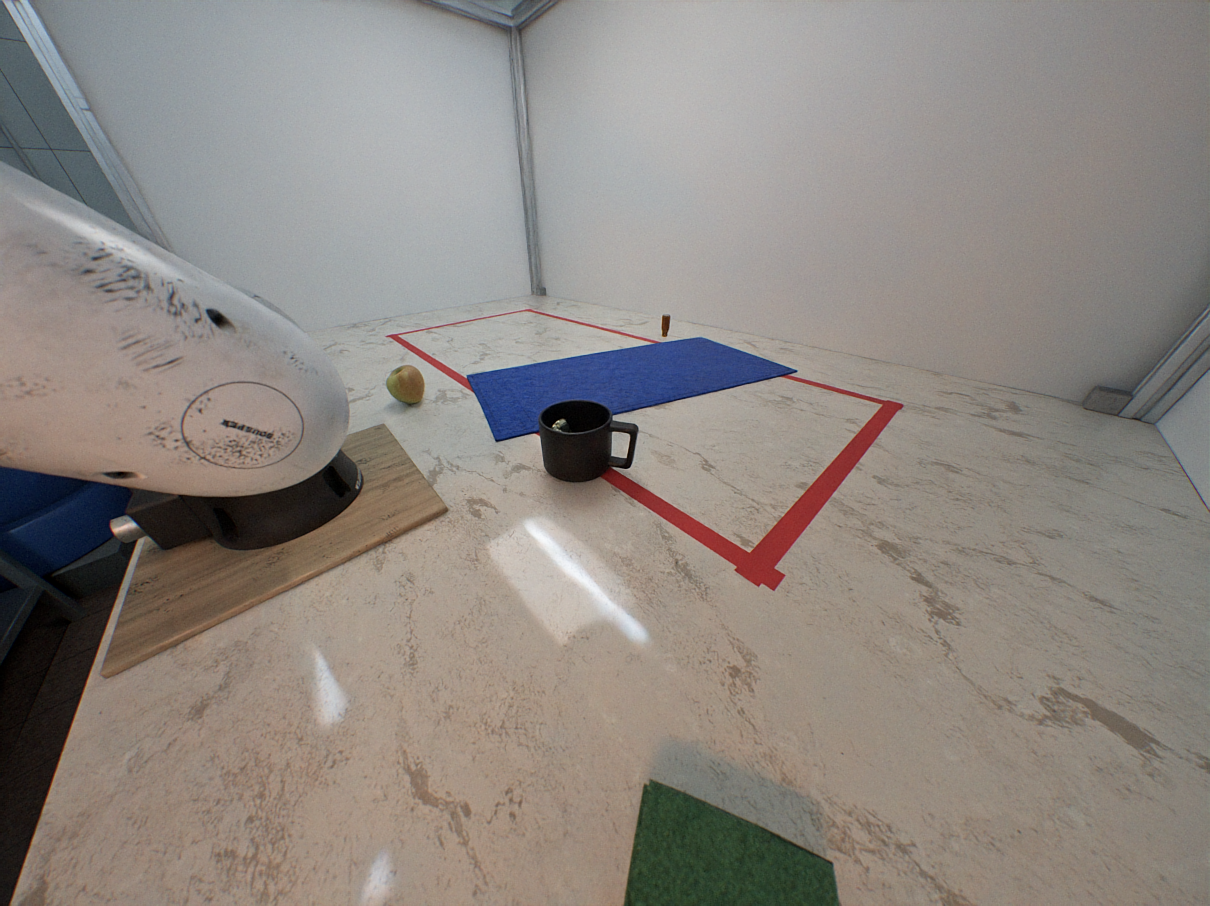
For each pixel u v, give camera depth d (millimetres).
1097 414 567
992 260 626
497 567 333
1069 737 208
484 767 206
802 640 266
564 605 298
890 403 616
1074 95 503
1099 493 399
